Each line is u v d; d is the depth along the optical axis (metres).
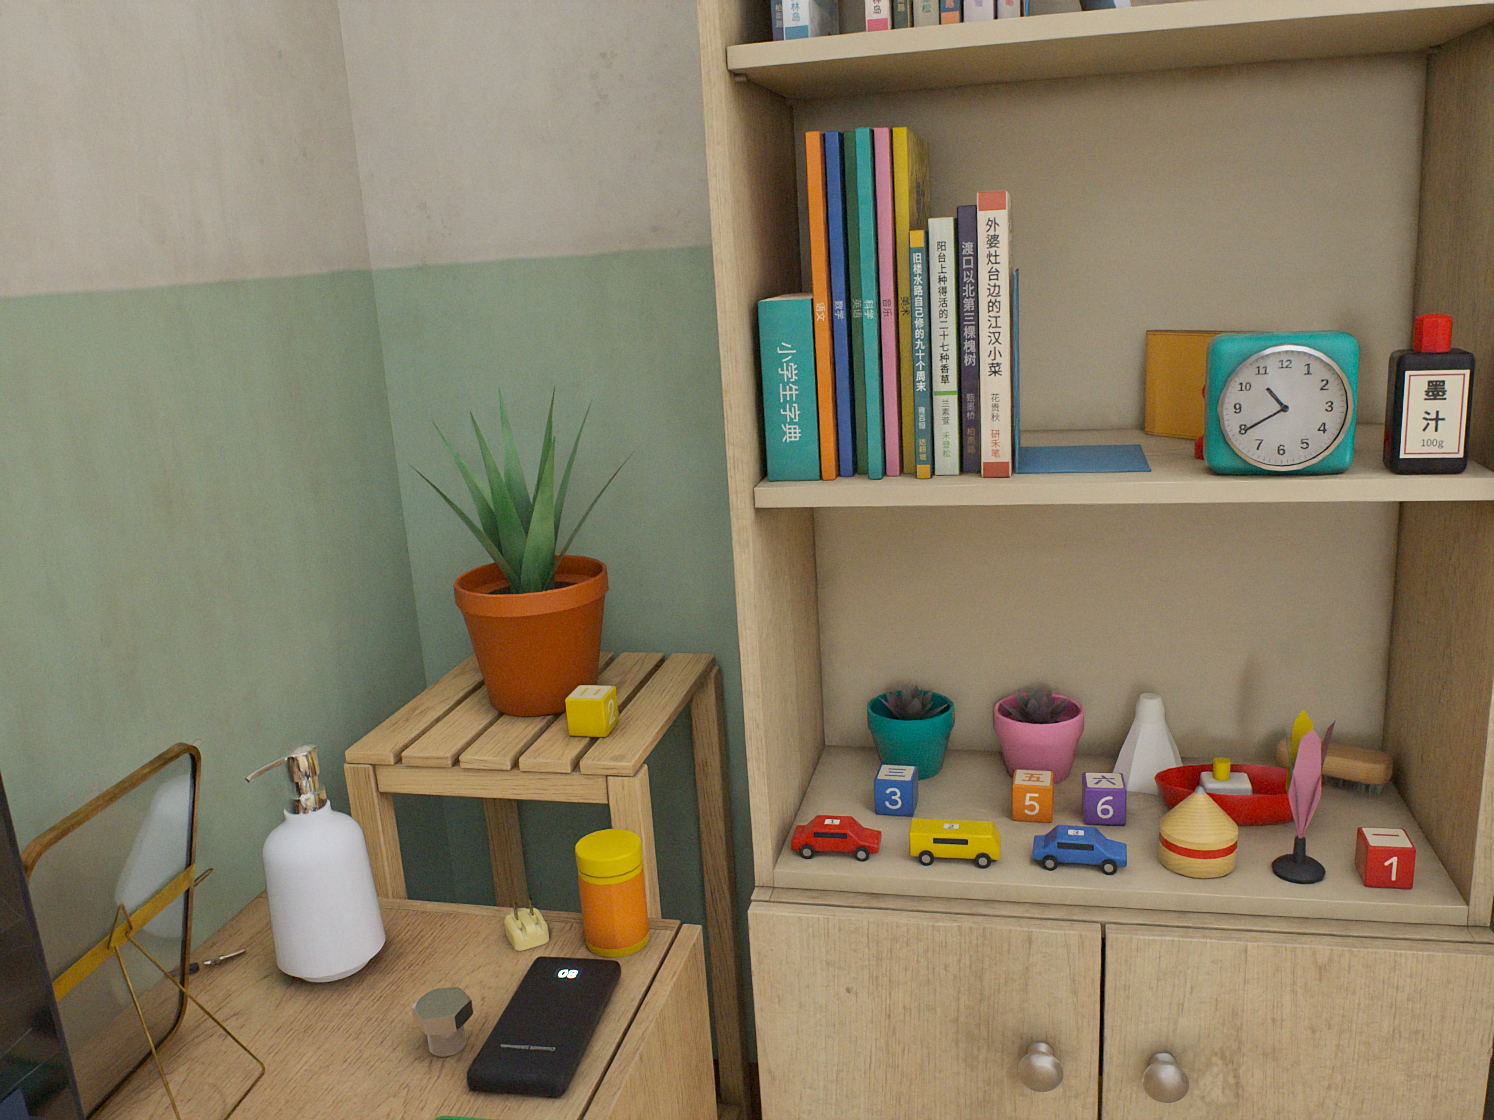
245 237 1.044
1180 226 1.055
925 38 0.835
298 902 0.893
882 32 0.840
